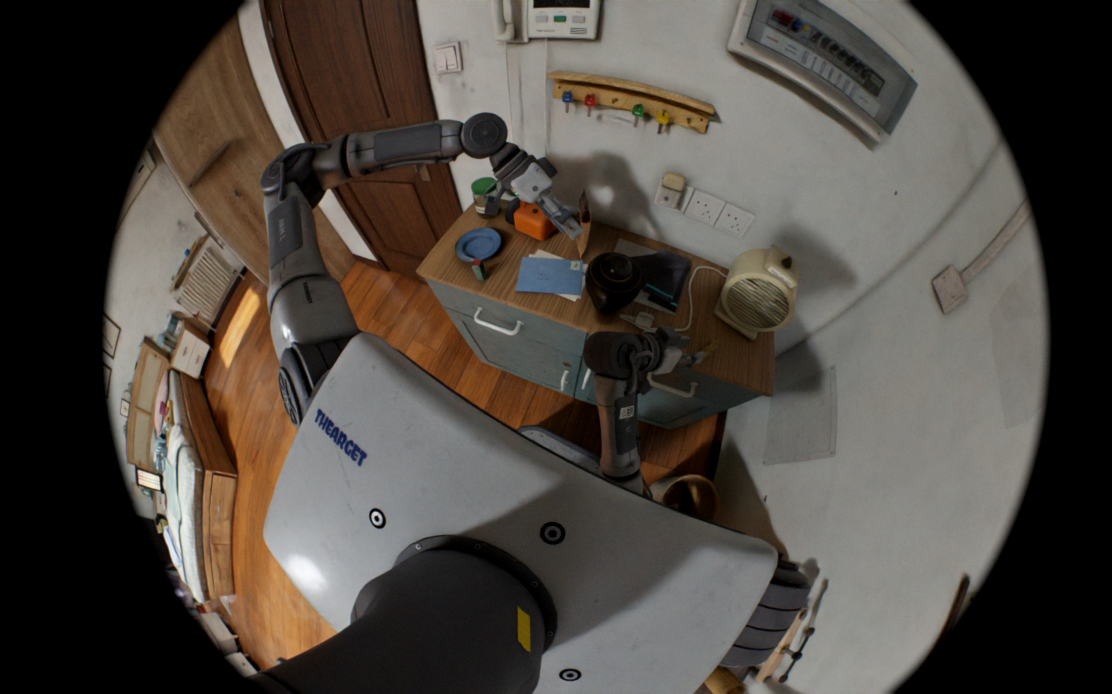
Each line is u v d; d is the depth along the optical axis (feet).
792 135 1.092
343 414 0.350
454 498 0.321
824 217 1.442
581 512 0.328
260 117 1.209
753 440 3.116
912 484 0.664
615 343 1.240
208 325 3.602
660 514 0.341
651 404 3.244
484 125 0.949
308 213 0.668
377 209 3.387
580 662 0.211
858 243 1.399
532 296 2.111
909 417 0.918
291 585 1.846
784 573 0.387
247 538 1.870
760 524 2.184
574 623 0.248
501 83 1.454
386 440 0.344
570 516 0.325
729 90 1.056
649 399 3.101
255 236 2.371
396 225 3.659
